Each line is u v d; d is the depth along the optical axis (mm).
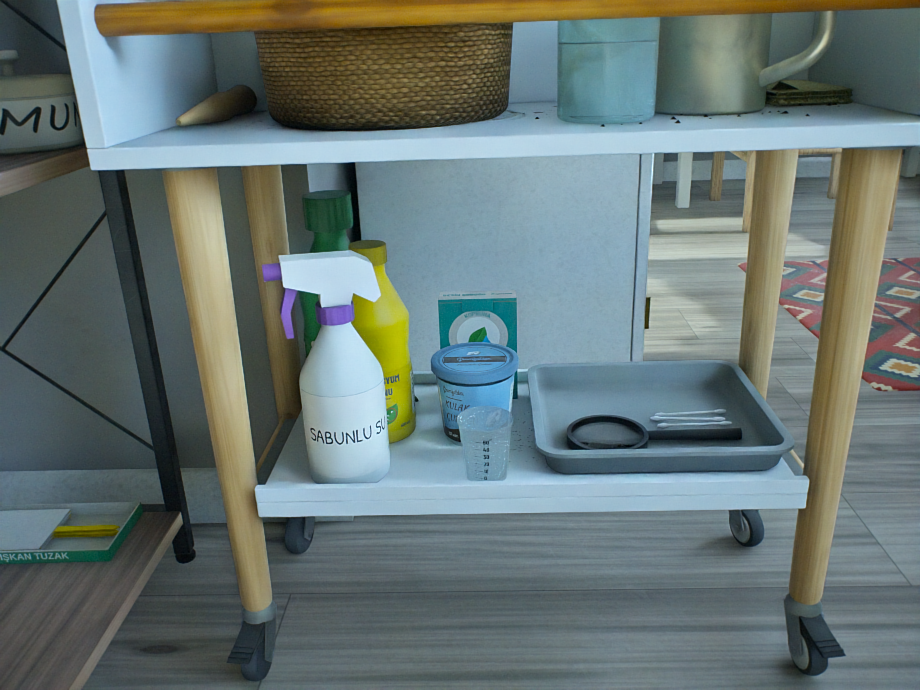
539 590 908
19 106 693
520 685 777
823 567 746
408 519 1048
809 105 714
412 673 797
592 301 1191
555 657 810
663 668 792
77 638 751
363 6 570
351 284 689
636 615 864
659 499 710
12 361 992
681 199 2747
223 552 994
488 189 1133
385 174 1128
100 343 981
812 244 2256
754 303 867
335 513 722
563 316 1200
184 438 1027
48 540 890
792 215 2596
